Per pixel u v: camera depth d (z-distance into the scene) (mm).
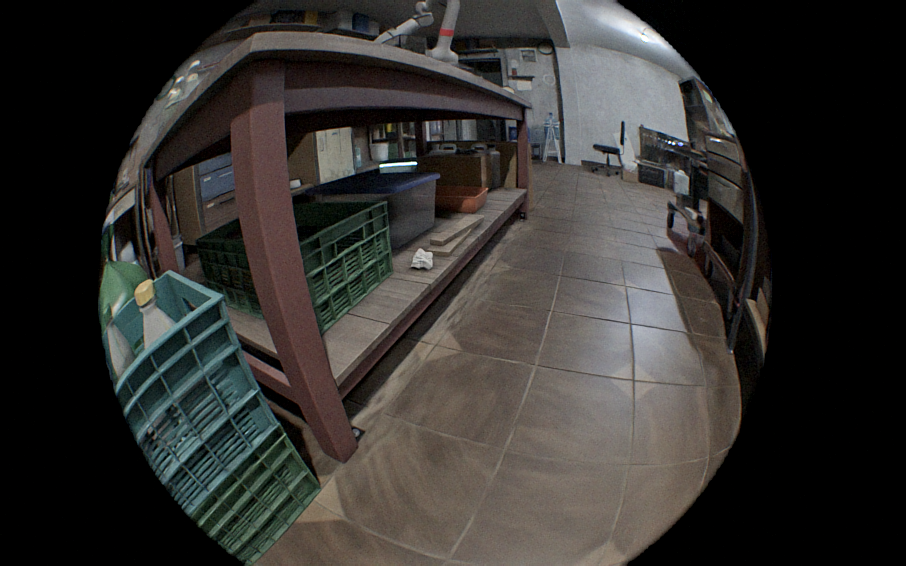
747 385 486
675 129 3847
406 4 2806
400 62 497
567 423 647
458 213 1437
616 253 1493
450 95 814
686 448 457
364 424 693
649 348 827
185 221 1786
